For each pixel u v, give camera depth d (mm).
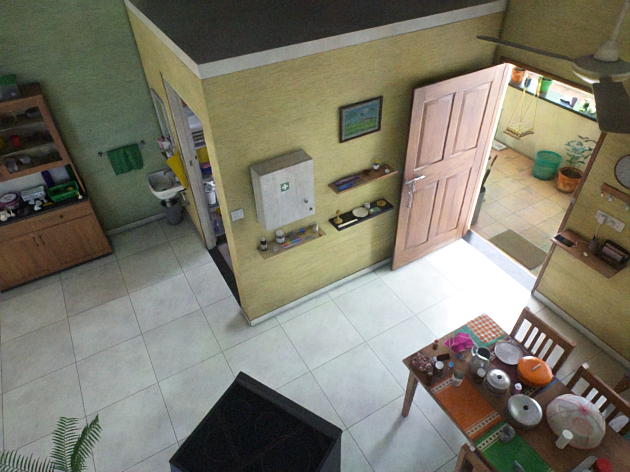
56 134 4112
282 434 2540
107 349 4095
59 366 3969
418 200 4273
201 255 5035
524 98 6173
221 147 2987
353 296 4511
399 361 3921
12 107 3812
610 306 3746
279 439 2519
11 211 4261
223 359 3982
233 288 4637
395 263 4700
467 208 4822
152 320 4340
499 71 3806
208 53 2743
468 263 4831
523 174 6125
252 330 4218
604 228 3545
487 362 2892
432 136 3842
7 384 3845
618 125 1439
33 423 3570
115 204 5153
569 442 2593
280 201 3312
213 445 2502
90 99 4384
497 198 5718
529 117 6211
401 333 4149
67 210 4472
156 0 3820
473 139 4173
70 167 4640
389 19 3207
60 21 3904
